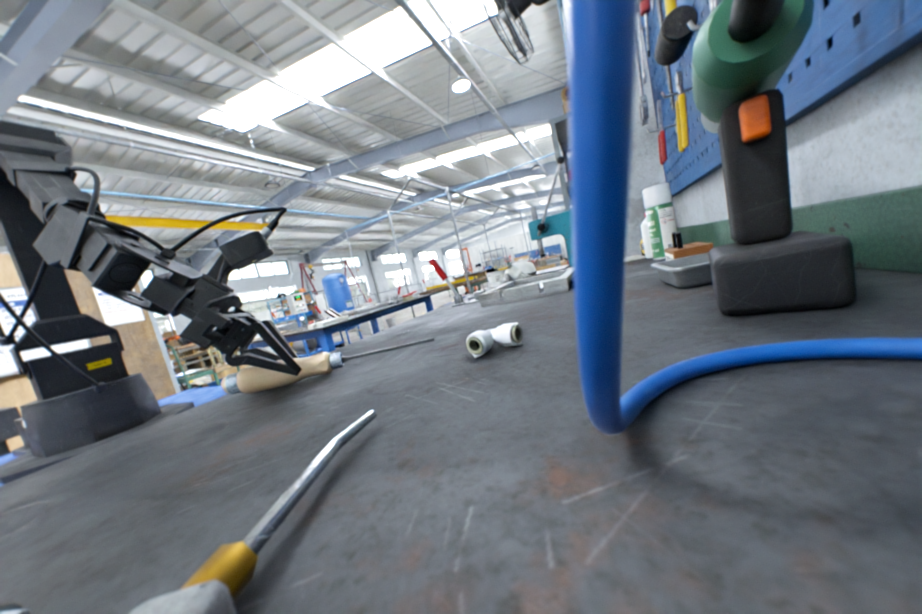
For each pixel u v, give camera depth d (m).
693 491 0.105
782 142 0.254
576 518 0.105
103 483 0.230
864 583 0.070
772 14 0.192
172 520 0.161
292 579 0.107
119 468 0.253
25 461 0.431
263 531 0.117
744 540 0.085
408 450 0.174
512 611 0.082
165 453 0.262
